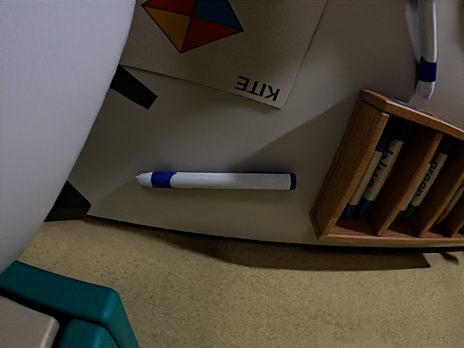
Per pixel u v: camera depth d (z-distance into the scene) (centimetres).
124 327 6.3
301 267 23.3
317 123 17.0
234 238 25.5
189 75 14.9
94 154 18.2
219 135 17.5
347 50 14.0
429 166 16.9
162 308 17.2
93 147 17.9
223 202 20.9
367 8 12.4
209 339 15.6
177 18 12.9
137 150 18.1
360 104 15.4
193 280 20.1
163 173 18.3
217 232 22.9
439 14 11.7
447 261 26.0
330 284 21.7
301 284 21.4
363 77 15.0
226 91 15.6
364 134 14.6
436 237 20.2
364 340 16.4
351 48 13.9
